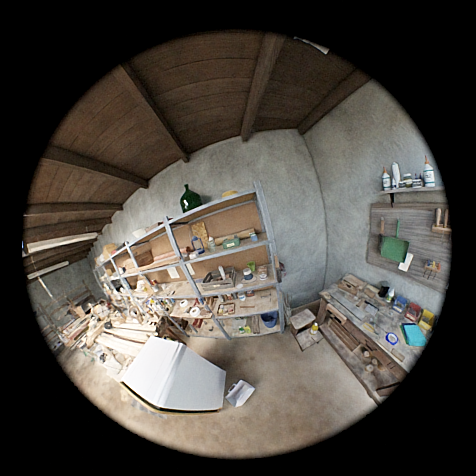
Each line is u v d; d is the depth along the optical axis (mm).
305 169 971
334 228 1010
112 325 847
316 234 1191
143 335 834
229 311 1169
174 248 913
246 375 731
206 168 1075
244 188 1121
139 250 1471
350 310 505
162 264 967
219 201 765
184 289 1254
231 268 1297
